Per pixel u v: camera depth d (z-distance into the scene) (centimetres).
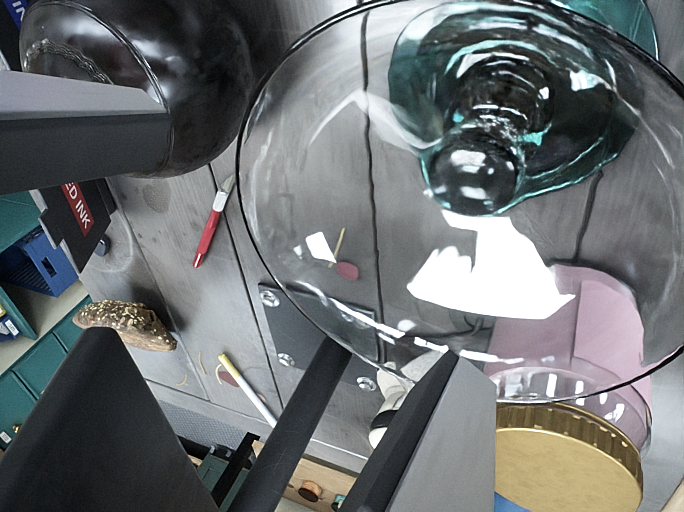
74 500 29.1
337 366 46.3
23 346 215.5
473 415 6.2
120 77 23.9
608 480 24.9
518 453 26.5
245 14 31.6
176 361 67.9
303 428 41.6
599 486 25.5
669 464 41.8
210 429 332.9
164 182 45.1
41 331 221.5
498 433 26.1
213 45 25.7
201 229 47.3
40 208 56.8
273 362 57.6
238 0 31.2
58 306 233.0
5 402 206.5
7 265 244.2
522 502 29.4
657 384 37.0
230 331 57.0
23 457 26.4
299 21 30.4
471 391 6.5
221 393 68.5
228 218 44.7
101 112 7.1
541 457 25.9
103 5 23.3
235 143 38.8
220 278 51.1
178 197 45.7
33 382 216.9
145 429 36.8
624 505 25.6
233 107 28.0
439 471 5.1
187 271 52.8
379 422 39.6
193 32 24.9
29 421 28.1
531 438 25.2
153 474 37.9
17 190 6.5
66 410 28.8
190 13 24.9
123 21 23.4
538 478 27.2
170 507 40.5
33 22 24.4
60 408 28.7
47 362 221.5
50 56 24.1
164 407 341.5
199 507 45.9
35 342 216.7
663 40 23.7
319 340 49.9
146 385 37.2
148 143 8.0
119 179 47.5
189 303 56.8
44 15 23.9
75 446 29.2
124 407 34.2
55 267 223.9
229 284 51.2
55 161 6.7
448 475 5.1
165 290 57.1
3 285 249.2
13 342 218.0
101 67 23.7
